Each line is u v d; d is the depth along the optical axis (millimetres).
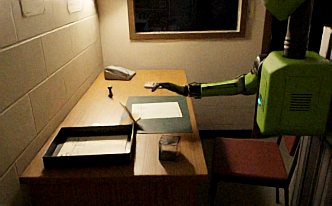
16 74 1090
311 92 796
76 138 1335
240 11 2411
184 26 11235
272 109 846
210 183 2189
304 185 1037
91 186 1128
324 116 818
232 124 2778
